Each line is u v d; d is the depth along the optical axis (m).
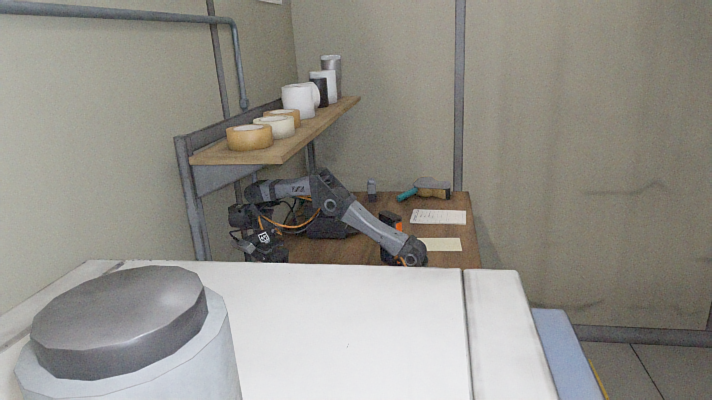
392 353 0.502
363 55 2.110
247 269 0.710
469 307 0.579
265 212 1.394
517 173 2.172
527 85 2.036
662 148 2.030
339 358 0.499
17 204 0.744
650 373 2.155
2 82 0.718
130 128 1.015
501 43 1.997
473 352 0.498
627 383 2.103
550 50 1.975
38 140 0.783
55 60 0.817
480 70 2.048
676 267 2.195
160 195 1.124
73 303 0.354
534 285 2.346
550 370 0.471
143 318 0.328
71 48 0.852
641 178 2.087
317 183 1.270
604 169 2.101
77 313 0.340
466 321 0.559
